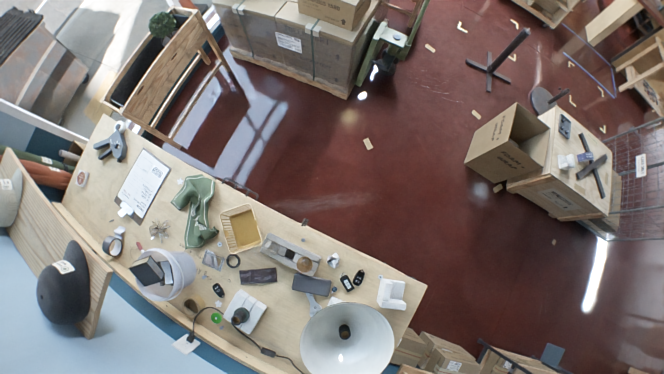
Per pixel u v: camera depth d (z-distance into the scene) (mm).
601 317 1633
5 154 579
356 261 960
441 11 2290
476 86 2103
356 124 2021
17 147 832
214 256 956
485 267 1797
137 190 1009
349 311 829
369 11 1453
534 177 1504
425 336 1620
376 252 1835
